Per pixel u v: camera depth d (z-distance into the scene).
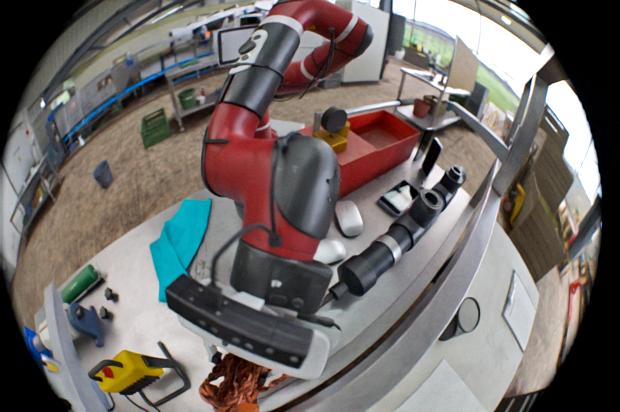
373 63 3.508
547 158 1.058
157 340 0.334
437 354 0.319
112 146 2.394
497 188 0.295
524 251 1.329
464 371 0.267
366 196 0.618
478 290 0.406
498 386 0.169
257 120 0.305
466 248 0.218
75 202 1.631
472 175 2.229
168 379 0.278
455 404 0.202
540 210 0.992
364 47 0.355
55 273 0.939
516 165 0.225
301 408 0.127
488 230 0.238
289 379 0.324
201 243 0.500
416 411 0.228
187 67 1.835
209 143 0.262
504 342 0.274
